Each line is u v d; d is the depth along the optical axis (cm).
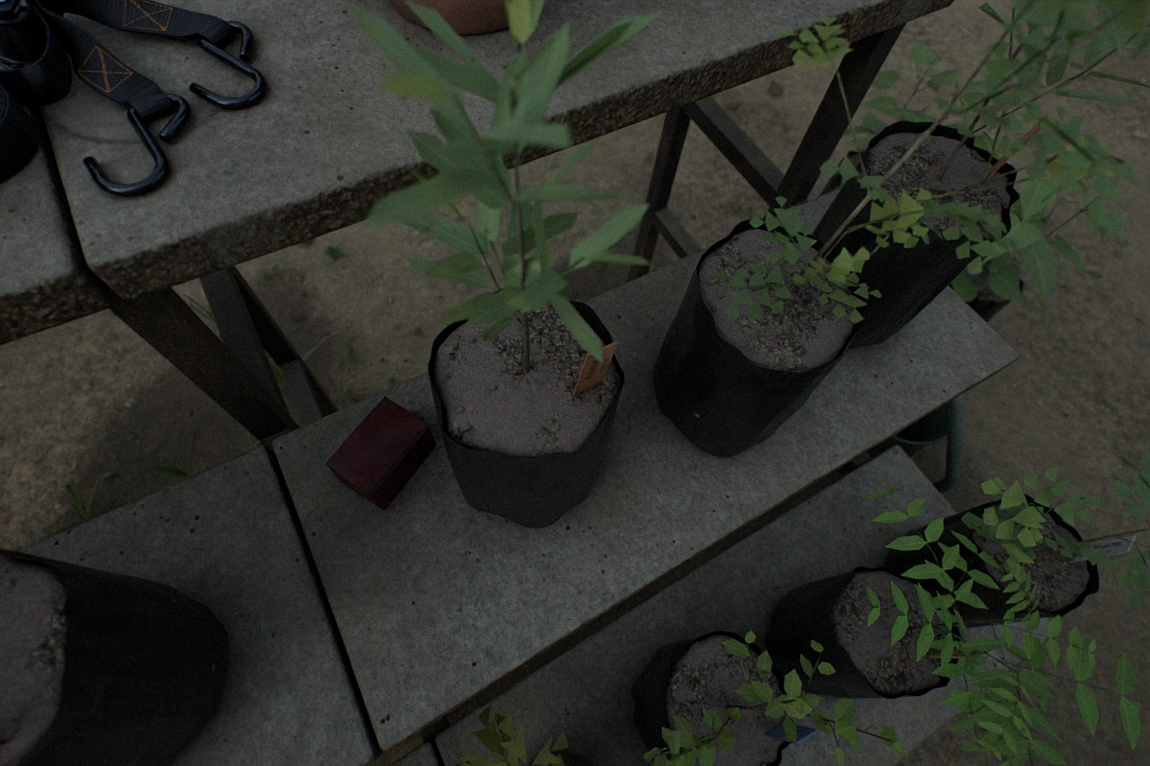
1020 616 64.3
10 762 30.6
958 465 105.3
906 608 46.7
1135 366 143.2
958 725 48.5
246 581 51.7
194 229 36.7
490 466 41.5
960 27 201.4
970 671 50.2
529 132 18.4
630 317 66.5
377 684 48.8
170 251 36.7
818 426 61.8
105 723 34.6
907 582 61.7
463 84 23.2
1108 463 131.2
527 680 72.6
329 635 50.3
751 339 44.5
